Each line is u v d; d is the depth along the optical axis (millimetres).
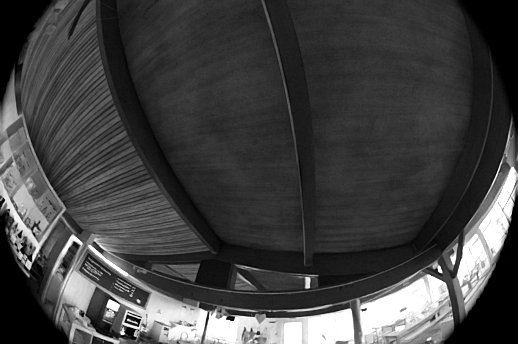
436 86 340
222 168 1037
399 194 754
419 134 511
